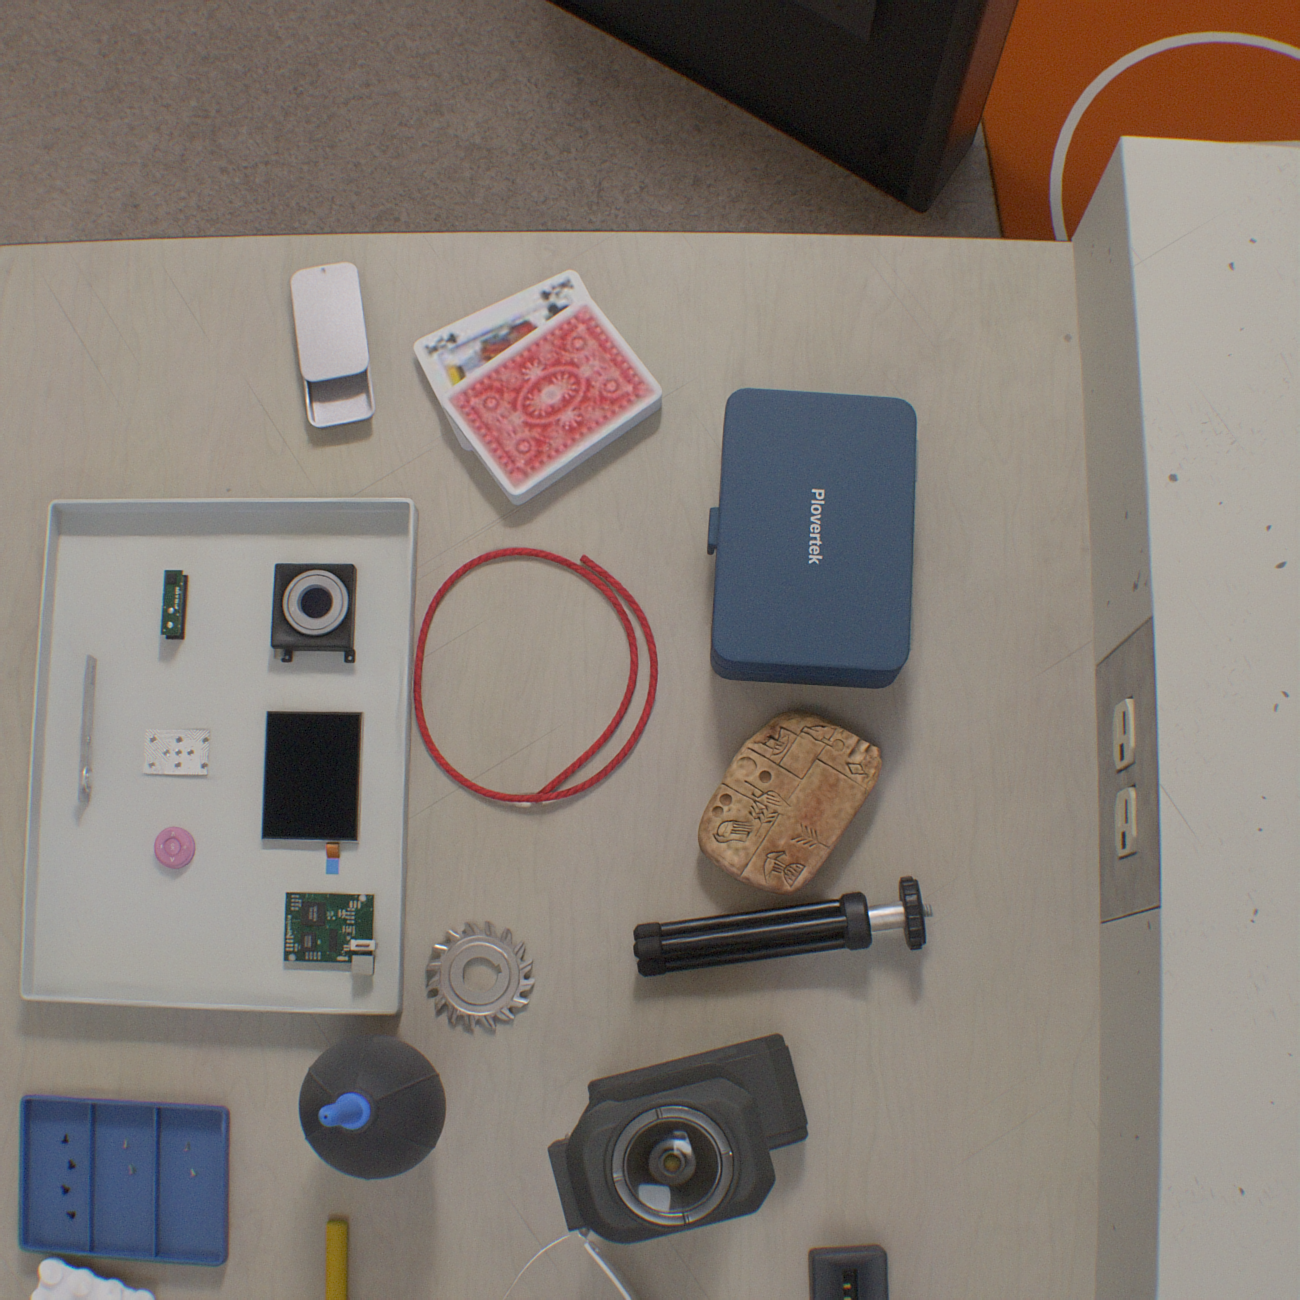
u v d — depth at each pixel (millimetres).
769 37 1649
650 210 1772
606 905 895
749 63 1717
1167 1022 761
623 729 911
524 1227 868
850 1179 868
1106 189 869
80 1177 874
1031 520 925
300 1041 886
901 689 911
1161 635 791
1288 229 825
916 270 951
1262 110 1770
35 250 966
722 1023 884
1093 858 893
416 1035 886
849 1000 884
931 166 1665
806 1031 882
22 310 960
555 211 1774
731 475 885
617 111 1792
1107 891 870
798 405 891
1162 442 807
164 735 912
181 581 915
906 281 950
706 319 949
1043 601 917
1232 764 780
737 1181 534
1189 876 772
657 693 914
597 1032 884
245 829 904
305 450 941
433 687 917
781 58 1672
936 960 886
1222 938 766
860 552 877
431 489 935
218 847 903
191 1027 889
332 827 898
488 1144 875
